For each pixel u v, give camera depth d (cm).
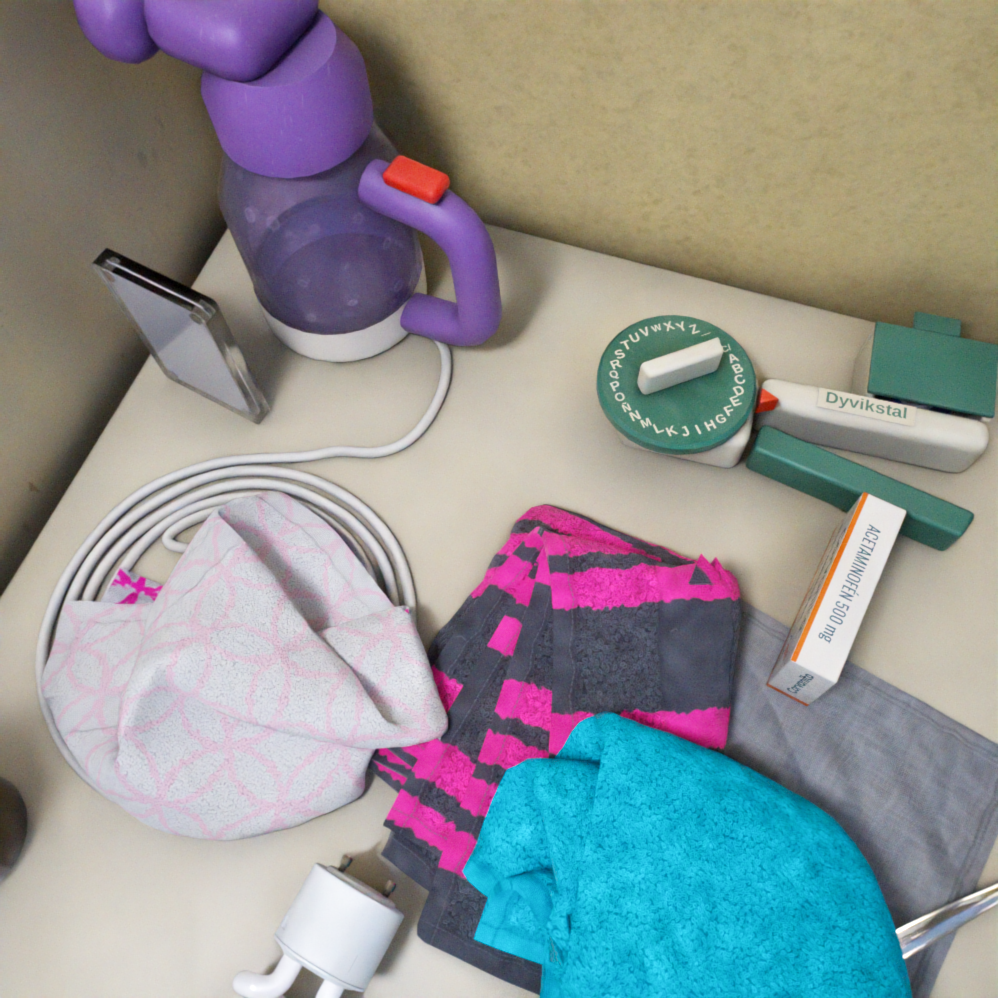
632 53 45.1
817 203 49.3
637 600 43.4
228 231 59.0
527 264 57.2
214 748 41.1
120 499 50.9
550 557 44.0
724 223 52.8
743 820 36.9
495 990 40.0
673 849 35.6
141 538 49.3
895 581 47.6
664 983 32.9
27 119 42.5
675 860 35.4
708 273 56.9
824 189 48.3
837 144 45.7
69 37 43.5
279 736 41.9
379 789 43.8
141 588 48.2
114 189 49.7
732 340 48.7
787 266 54.1
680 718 41.5
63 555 49.5
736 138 47.4
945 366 49.0
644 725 39.2
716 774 38.1
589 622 43.6
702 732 41.6
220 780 40.7
